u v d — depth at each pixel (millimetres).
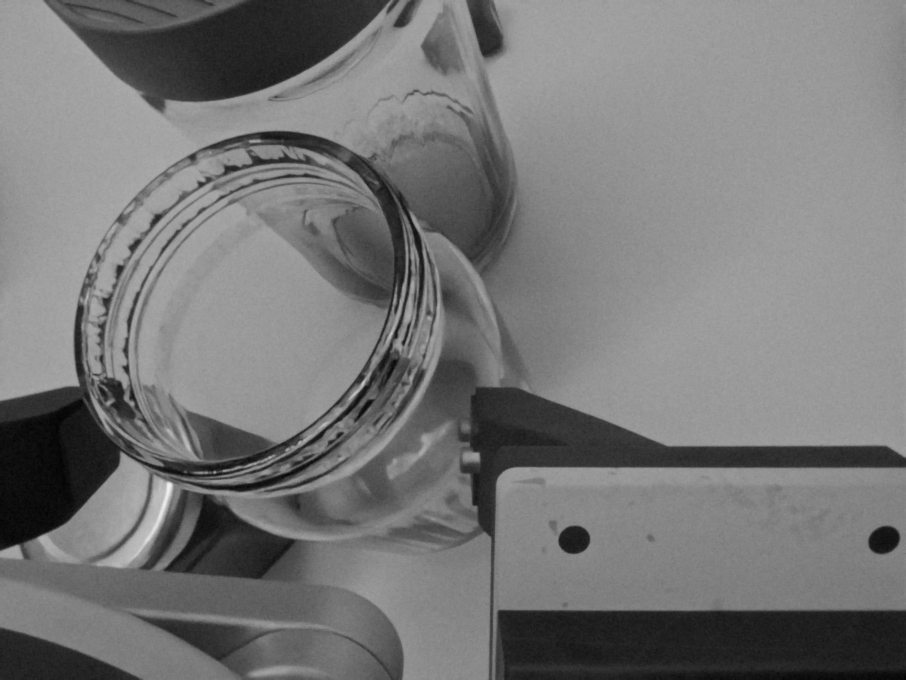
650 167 255
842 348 218
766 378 221
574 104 272
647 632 64
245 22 128
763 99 252
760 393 220
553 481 65
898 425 207
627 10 280
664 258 243
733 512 64
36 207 332
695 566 66
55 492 123
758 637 63
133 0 134
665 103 262
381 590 231
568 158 265
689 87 262
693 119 257
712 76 261
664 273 241
